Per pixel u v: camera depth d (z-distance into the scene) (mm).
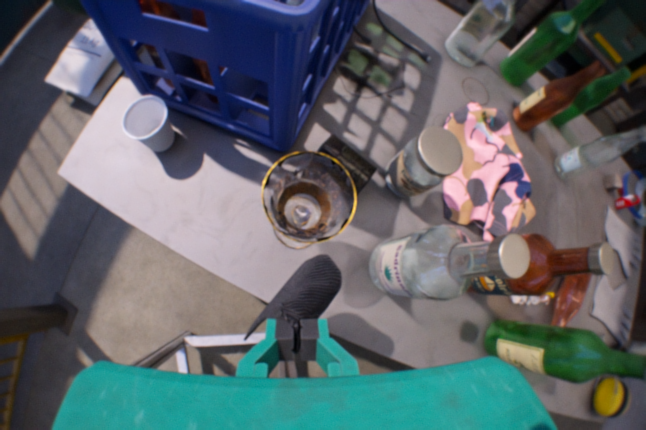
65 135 1165
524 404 86
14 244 1025
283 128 360
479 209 437
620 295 517
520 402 88
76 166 387
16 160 1089
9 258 1007
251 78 405
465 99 524
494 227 454
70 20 1269
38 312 840
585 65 1282
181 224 403
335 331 411
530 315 467
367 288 429
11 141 1095
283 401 97
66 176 382
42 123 1148
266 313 231
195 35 243
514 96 555
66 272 1068
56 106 1177
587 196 550
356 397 99
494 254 198
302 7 184
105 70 1099
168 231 398
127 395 88
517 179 471
